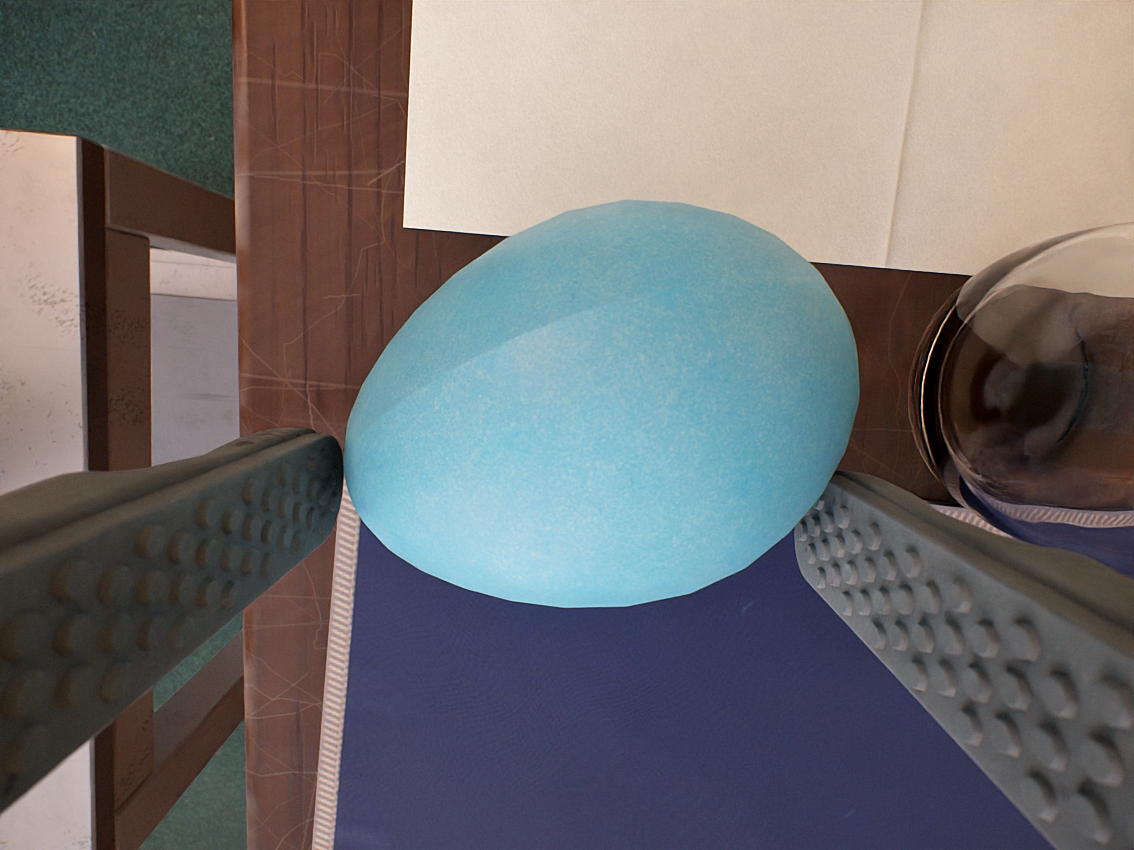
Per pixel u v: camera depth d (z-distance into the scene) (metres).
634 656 0.128
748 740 0.131
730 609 0.127
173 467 0.064
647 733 0.131
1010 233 0.122
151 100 0.973
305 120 0.117
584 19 0.115
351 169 0.118
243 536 0.070
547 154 0.118
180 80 0.970
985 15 0.117
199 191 0.355
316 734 0.134
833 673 0.130
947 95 0.118
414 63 0.115
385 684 0.128
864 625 0.075
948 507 0.125
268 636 0.130
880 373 0.126
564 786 0.132
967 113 0.119
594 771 0.131
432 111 0.117
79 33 0.958
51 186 0.267
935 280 0.124
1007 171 0.120
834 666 0.129
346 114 0.117
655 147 0.118
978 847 0.136
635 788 0.132
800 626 0.128
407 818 0.132
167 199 0.327
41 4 0.952
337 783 0.130
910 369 0.126
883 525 0.073
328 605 0.130
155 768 0.360
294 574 0.129
